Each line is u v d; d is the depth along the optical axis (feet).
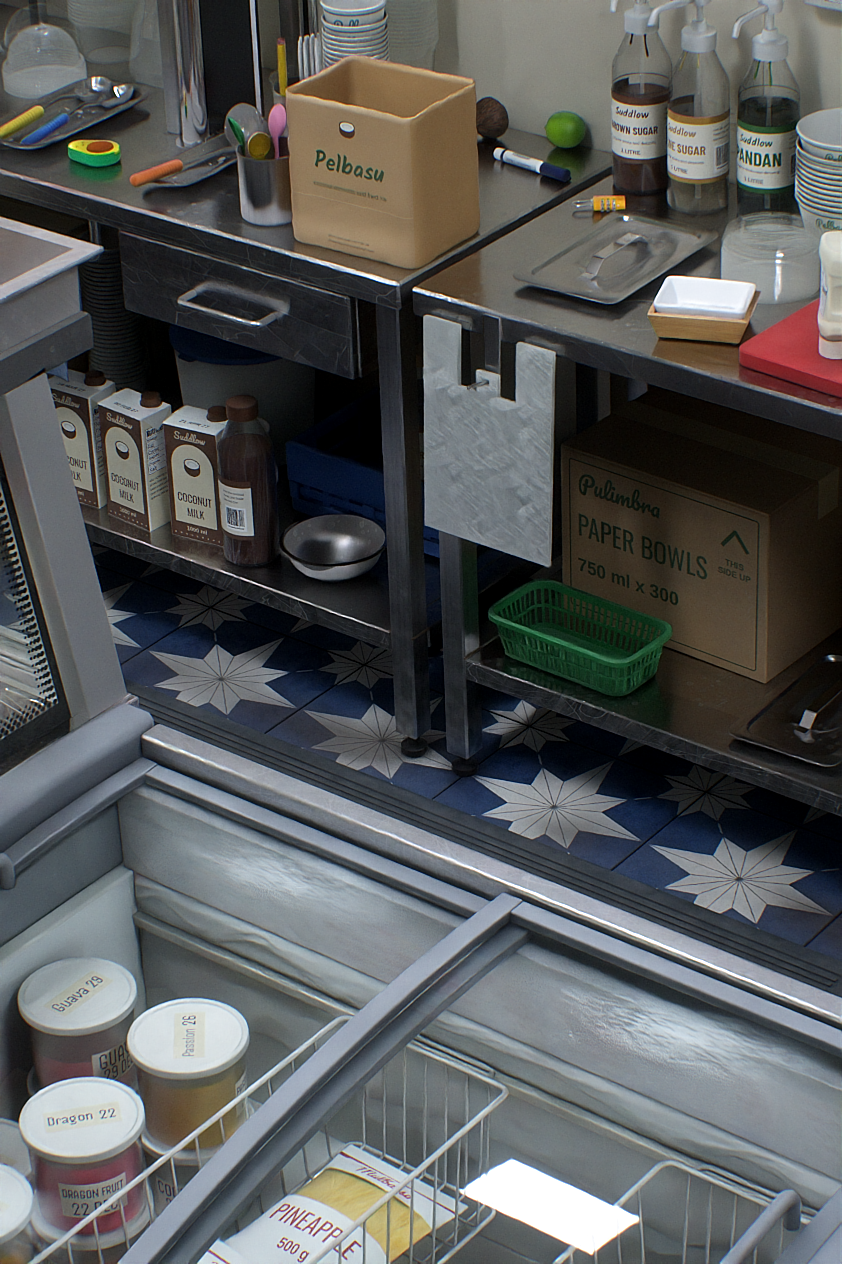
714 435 14.164
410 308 13.619
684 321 12.753
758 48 13.467
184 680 15.412
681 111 13.935
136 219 14.225
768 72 13.700
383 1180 9.989
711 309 12.708
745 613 13.852
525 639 14.346
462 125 13.494
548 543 13.394
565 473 14.198
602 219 13.788
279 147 14.054
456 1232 9.848
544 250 13.645
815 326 12.740
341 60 13.768
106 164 14.617
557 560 15.962
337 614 14.623
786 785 13.349
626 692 13.894
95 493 15.532
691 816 14.257
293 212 13.755
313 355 13.923
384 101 13.832
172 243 14.155
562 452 14.155
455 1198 9.768
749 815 14.247
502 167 14.457
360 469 15.022
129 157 14.724
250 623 15.858
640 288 13.278
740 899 13.698
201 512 15.154
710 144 13.753
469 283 13.379
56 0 16.436
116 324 15.924
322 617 14.696
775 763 13.415
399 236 13.467
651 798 14.392
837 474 13.877
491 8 14.674
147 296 14.421
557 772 14.603
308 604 14.717
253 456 14.737
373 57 14.361
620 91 13.933
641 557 14.115
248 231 13.933
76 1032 10.054
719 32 13.941
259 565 15.028
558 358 15.367
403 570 14.223
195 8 14.474
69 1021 10.087
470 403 13.358
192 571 15.127
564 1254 9.138
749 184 13.735
